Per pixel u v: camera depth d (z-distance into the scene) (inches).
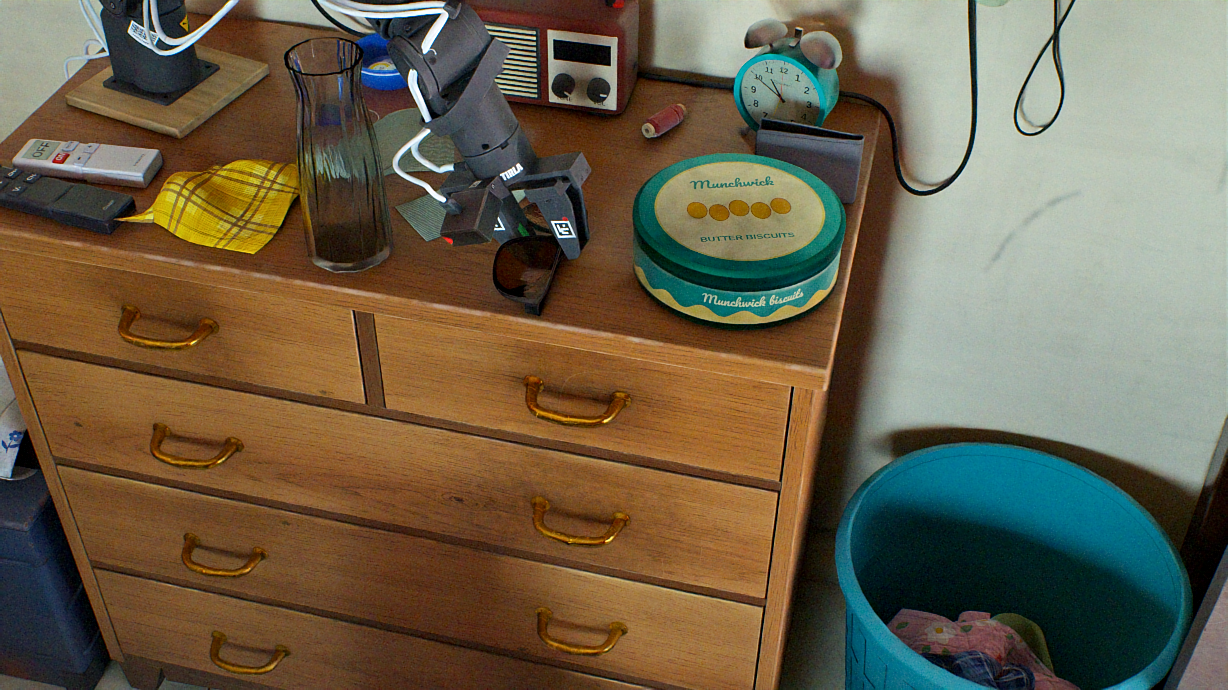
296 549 63.04
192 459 58.34
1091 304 64.92
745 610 58.09
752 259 47.96
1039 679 64.81
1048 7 56.41
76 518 65.73
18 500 67.19
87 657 73.58
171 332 55.83
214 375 56.85
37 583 68.77
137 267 52.51
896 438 73.14
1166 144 58.93
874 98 60.90
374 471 58.24
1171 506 71.50
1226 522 66.69
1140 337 65.42
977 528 72.55
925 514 71.58
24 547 67.02
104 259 52.67
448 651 65.21
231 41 64.05
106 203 53.24
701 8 60.19
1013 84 58.90
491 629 63.29
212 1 66.15
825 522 78.42
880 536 70.46
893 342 69.16
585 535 57.55
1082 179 60.94
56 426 61.59
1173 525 72.29
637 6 58.37
